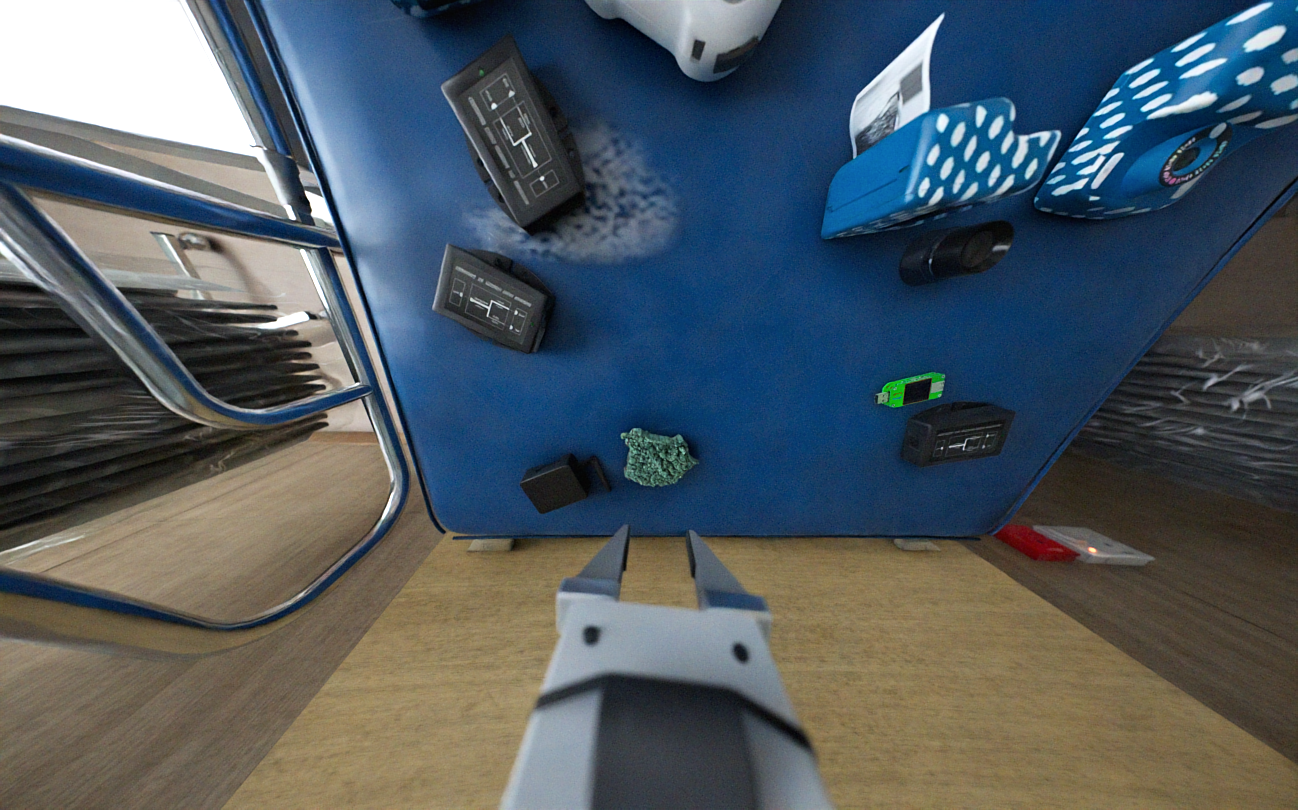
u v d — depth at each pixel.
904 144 0.190
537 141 0.215
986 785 0.270
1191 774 0.297
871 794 0.256
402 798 0.242
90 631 0.182
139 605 0.196
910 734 0.292
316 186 0.563
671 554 0.468
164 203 0.199
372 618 0.473
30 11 0.254
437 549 0.459
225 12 0.233
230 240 0.852
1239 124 0.229
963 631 0.387
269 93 0.254
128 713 0.384
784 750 0.078
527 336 0.267
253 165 0.309
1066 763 0.289
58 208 0.821
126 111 0.273
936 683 0.332
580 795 0.069
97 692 0.404
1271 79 0.211
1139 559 0.672
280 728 0.363
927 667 0.345
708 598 0.130
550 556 0.453
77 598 0.177
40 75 0.266
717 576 0.147
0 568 0.161
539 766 0.073
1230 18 0.211
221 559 0.574
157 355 0.196
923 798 0.258
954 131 0.177
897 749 0.282
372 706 0.290
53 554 0.592
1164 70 0.226
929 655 0.357
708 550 0.169
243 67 0.240
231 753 0.349
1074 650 0.381
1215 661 0.510
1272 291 1.082
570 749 0.076
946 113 0.176
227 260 0.870
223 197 0.516
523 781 0.071
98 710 0.389
